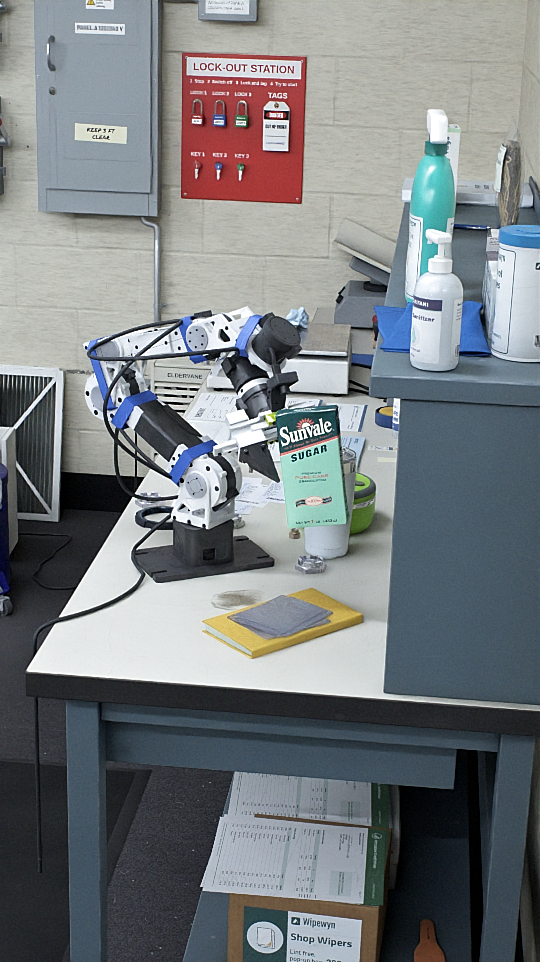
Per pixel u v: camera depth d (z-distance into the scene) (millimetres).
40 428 4887
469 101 4467
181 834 3145
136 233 4711
